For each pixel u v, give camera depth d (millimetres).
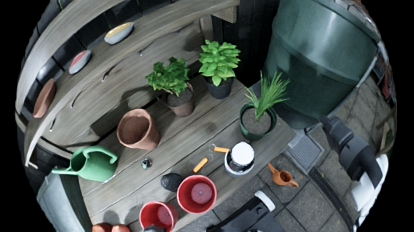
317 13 290
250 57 1056
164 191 432
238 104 566
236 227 796
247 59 1051
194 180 395
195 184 427
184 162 478
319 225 763
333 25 270
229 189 414
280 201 985
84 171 358
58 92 235
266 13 783
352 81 348
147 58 474
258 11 734
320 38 336
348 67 324
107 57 250
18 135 193
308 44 387
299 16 359
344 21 229
